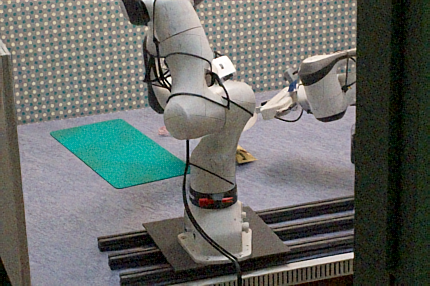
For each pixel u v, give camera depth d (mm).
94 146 3795
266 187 3456
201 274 2956
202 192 2983
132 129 3929
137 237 3113
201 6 4076
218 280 2937
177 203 3369
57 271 3001
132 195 3431
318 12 4221
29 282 2803
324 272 3017
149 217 3287
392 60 1274
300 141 3790
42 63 3964
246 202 3361
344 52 3338
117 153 3733
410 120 1275
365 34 1349
